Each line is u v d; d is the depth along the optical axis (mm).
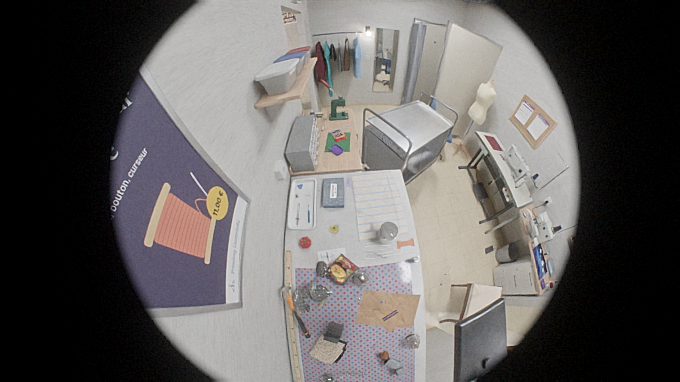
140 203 111
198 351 106
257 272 532
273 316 525
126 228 73
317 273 749
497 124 1488
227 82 370
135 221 95
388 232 772
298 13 1078
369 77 2575
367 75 2537
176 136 204
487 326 125
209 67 259
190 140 251
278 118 908
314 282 699
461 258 1457
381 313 624
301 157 1007
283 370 357
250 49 444
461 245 1548
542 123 682
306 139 1016
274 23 572
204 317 185
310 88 2200
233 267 383
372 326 585
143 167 120
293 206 991
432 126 1426
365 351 493
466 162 2253
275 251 752
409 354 446
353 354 485
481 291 844
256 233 599
